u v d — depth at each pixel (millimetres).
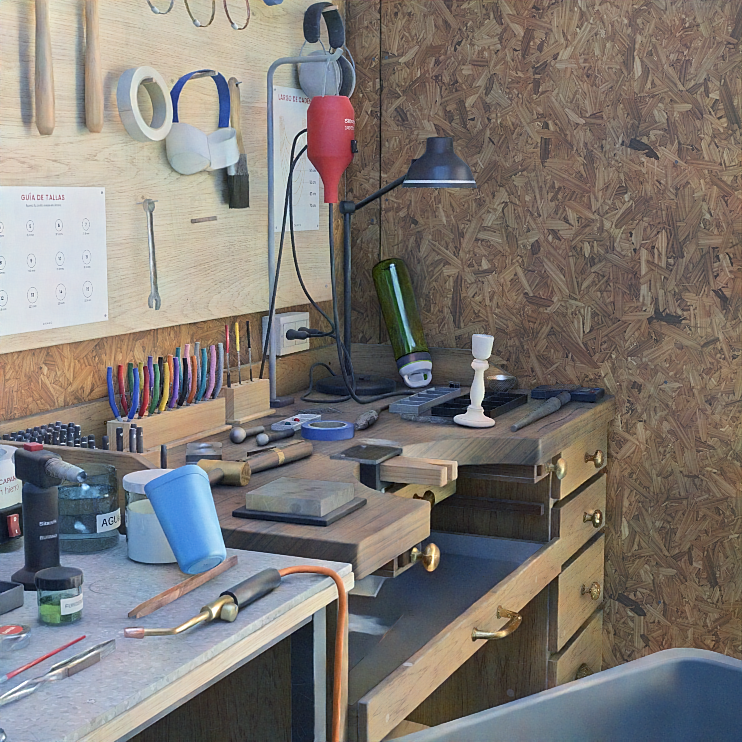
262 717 1544
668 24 2452
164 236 2113
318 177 2601
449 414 2278
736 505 2509
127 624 1238
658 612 2598
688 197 2476
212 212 2244
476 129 2630
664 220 2500
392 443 2035
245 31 2312
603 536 2557
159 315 2112
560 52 2542
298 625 1400
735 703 1198
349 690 1690
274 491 1582
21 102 1775
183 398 2046
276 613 1286
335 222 2731
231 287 2317
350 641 1875
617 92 2507
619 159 2521
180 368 2107
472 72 2619
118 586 1359
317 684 1446
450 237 2681
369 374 2732
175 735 1599
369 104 2719
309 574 1403
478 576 2196
